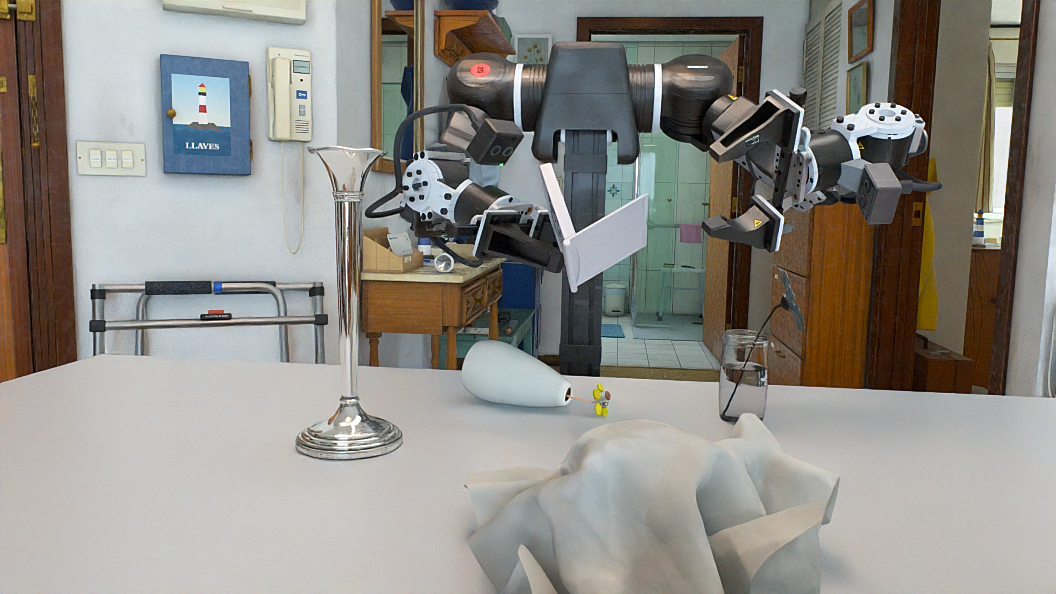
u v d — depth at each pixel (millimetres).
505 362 801
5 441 672
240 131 1987
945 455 686
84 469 608
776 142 751
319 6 2100
